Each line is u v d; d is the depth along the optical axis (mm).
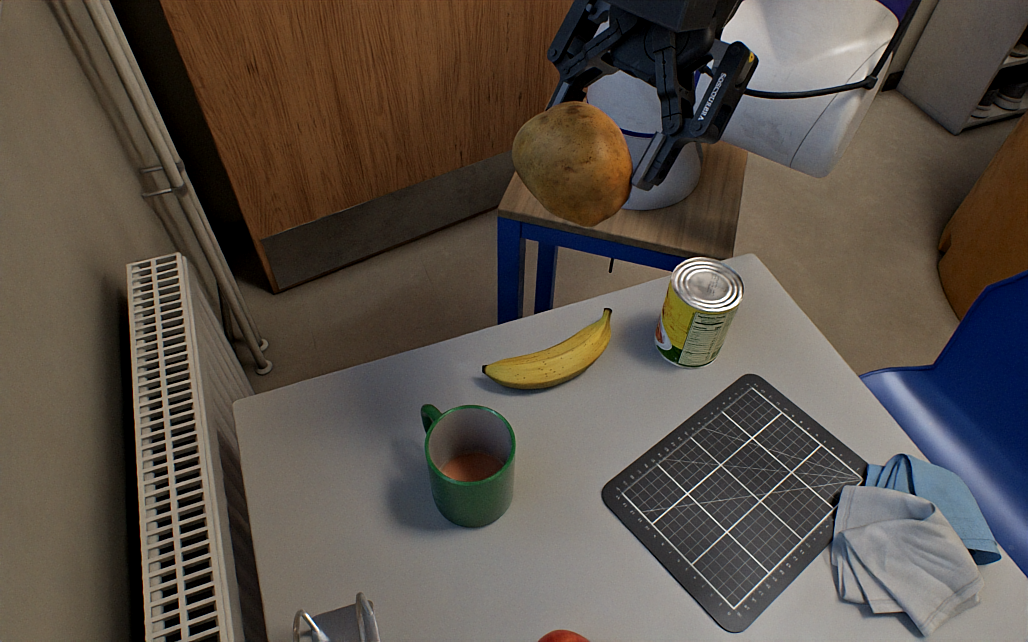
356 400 736
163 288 843
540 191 463
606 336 762
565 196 454
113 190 1027
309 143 1535
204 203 1791
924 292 1849
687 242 925
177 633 603
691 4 357
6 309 584
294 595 608
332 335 1721
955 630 600
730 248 919
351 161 1629
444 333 1732
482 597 610
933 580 605
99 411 722
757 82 751
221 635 595
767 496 672
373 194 1734
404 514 657
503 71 1682
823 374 768
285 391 741
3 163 664
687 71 448
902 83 2428
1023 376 968
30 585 498
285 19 1319
